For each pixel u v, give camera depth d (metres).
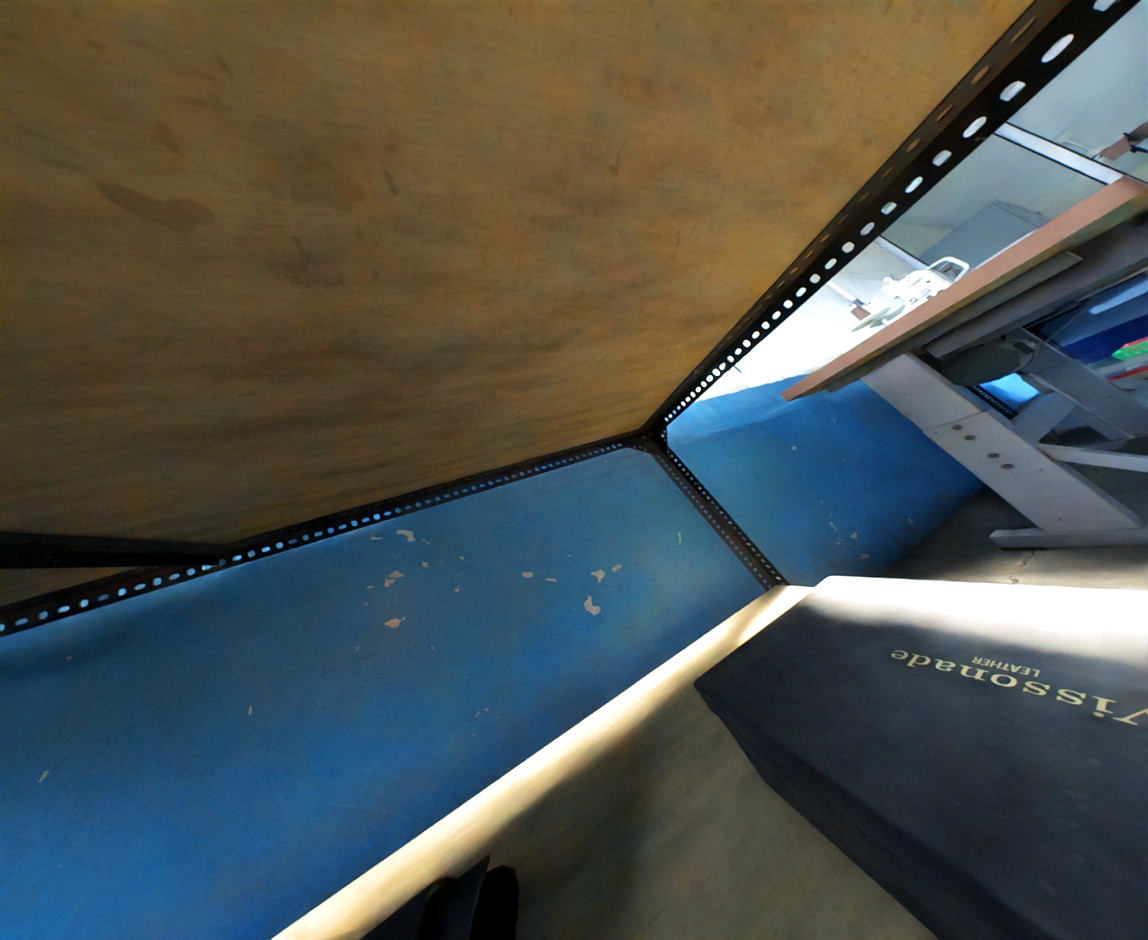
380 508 0.544
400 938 0.185
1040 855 0.111
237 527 0.404
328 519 0.500
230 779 0.387
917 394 0.693
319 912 0.318
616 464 0.778
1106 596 0.204
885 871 0.166
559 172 0.163
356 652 0.477
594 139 0.155
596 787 0.330
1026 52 0.198
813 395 1.159
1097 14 0.177
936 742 0.160
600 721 0.439
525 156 0.151
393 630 0.502
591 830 0.285
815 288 0.349
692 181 0.197
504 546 0.611
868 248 2.437
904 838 0.132
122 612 0.439
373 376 0.247
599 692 0.525
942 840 0.125
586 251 0.215
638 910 0.214
